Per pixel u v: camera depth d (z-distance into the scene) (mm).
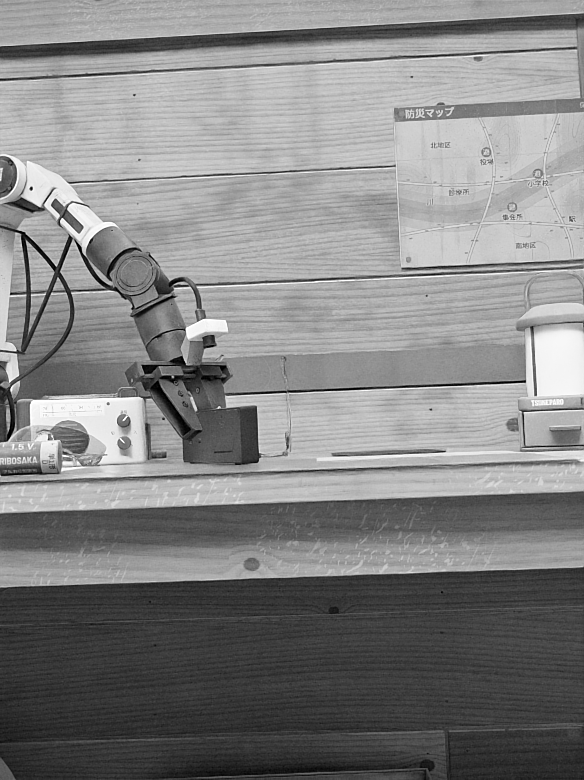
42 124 1390
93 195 1379
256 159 1373
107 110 1387
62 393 1360
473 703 1313
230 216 1368
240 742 1321
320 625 1328
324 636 1327
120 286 1059
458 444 1336
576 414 998
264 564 788
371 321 1351
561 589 1317
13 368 1224
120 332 1365
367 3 1356
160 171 1378
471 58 1370
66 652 1340
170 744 1325
